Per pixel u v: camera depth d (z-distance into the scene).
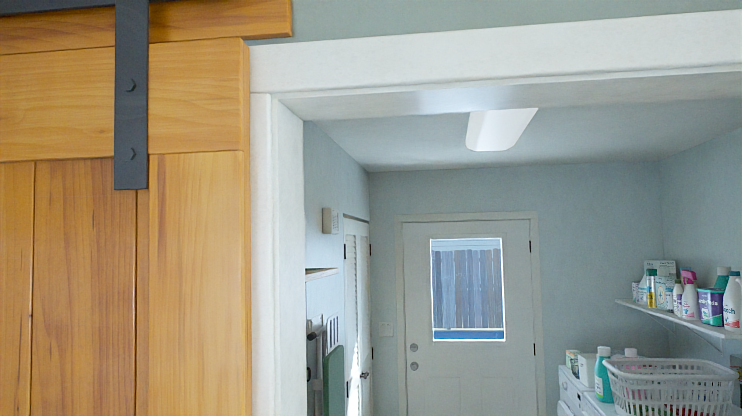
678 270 3.809
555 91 0.661
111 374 0.633
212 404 0.601
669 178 3.913
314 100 0.678
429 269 4.288
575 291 4.128
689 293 2.953
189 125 0.626
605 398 2.970
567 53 0.609
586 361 3.293
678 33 0.594
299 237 0.748
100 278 0.642
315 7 0.668
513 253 4.213
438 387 4.230
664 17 0.597
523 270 4.195
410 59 0.634
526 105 0.726
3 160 0.657
